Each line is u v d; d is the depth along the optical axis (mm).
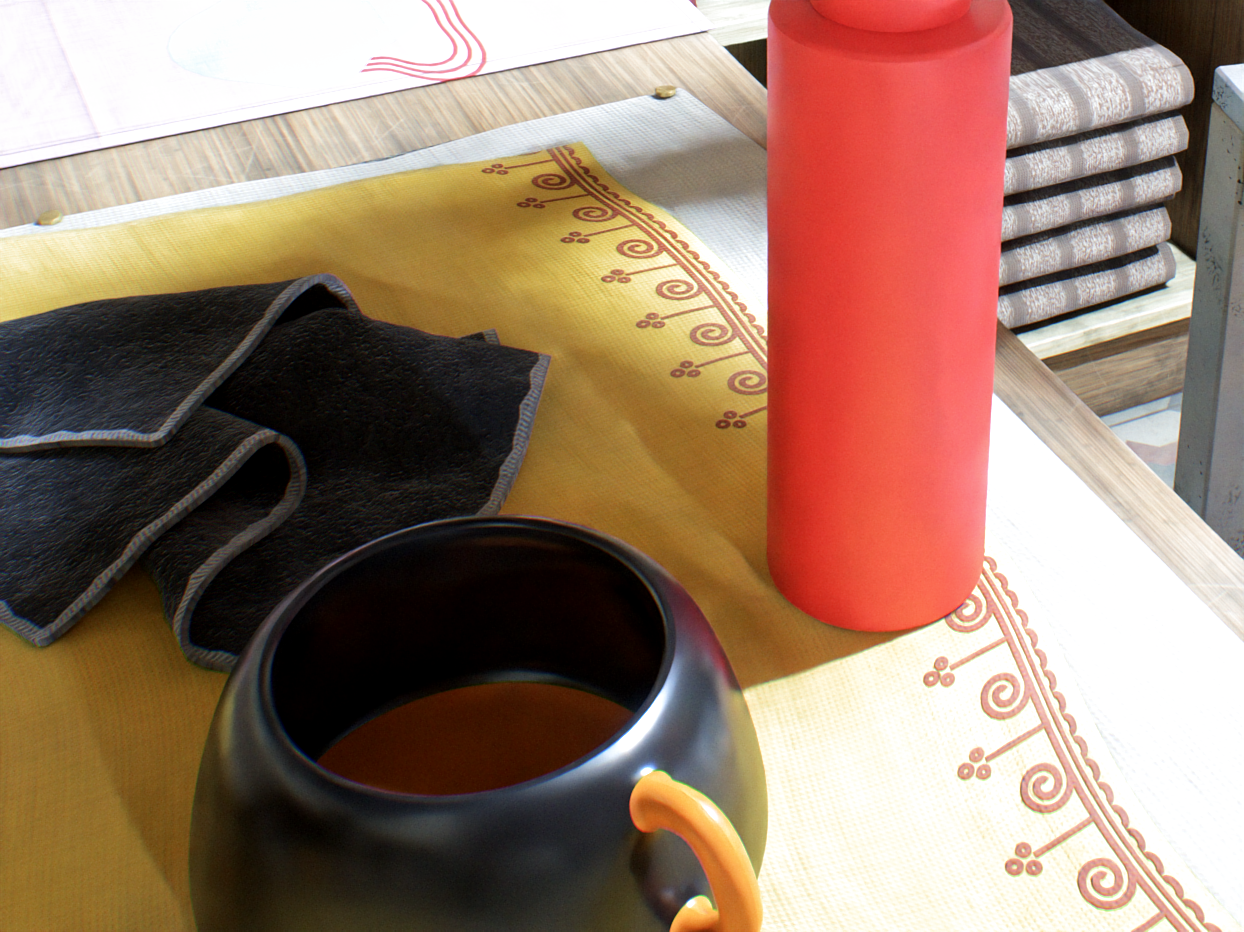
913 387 502
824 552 524
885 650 527
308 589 447
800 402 511
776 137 490
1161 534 590
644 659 482
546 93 814
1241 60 1969
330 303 637
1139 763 501
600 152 758
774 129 491
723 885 398
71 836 467
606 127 776
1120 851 472
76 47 835
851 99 470
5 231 699
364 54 837
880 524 517
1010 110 1869
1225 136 901
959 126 477
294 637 441
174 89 806
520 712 489
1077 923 454
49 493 561
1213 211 921
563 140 766
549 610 487
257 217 701
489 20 867
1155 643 540
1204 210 930
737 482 586
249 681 424
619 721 486
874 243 484
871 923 453
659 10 881
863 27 473
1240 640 544
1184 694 523
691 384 626
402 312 656
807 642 530
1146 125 1951
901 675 519
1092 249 1964
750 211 728
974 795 486
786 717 507
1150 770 499
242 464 555
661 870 412
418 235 696
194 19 860
